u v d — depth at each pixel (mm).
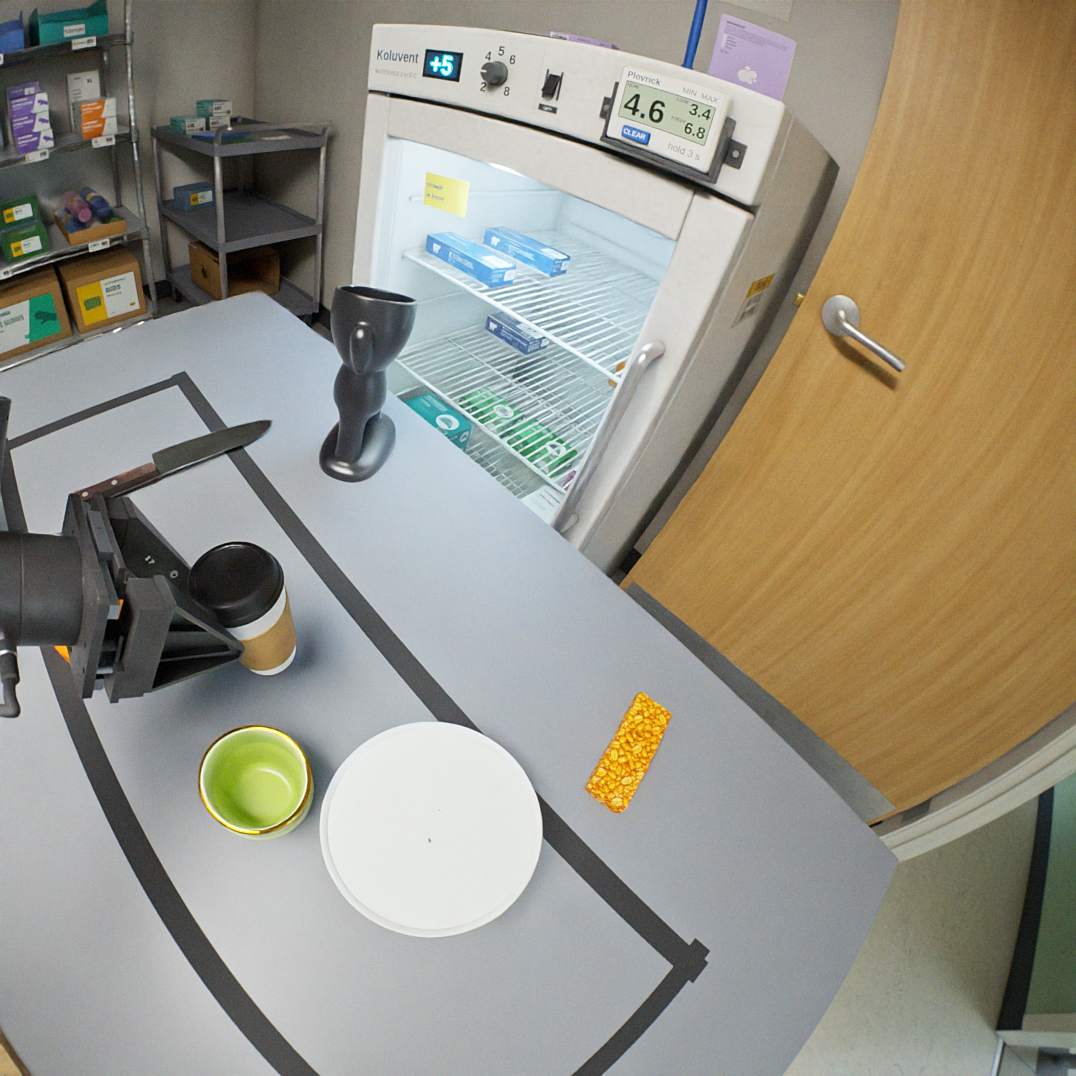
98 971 234
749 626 907
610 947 281
